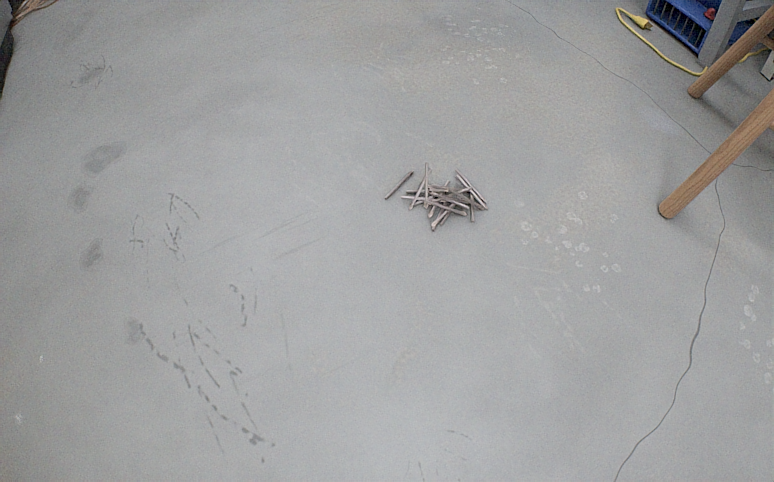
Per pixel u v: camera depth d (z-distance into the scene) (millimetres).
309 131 798
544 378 570
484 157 766
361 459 518
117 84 904
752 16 843
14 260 655
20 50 1073
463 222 697
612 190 733
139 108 851
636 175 752
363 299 631
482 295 634
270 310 621
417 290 639
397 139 786
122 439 511
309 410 550
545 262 661
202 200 720
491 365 582
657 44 991
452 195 691
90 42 1027
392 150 773
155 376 564
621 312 617
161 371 568
